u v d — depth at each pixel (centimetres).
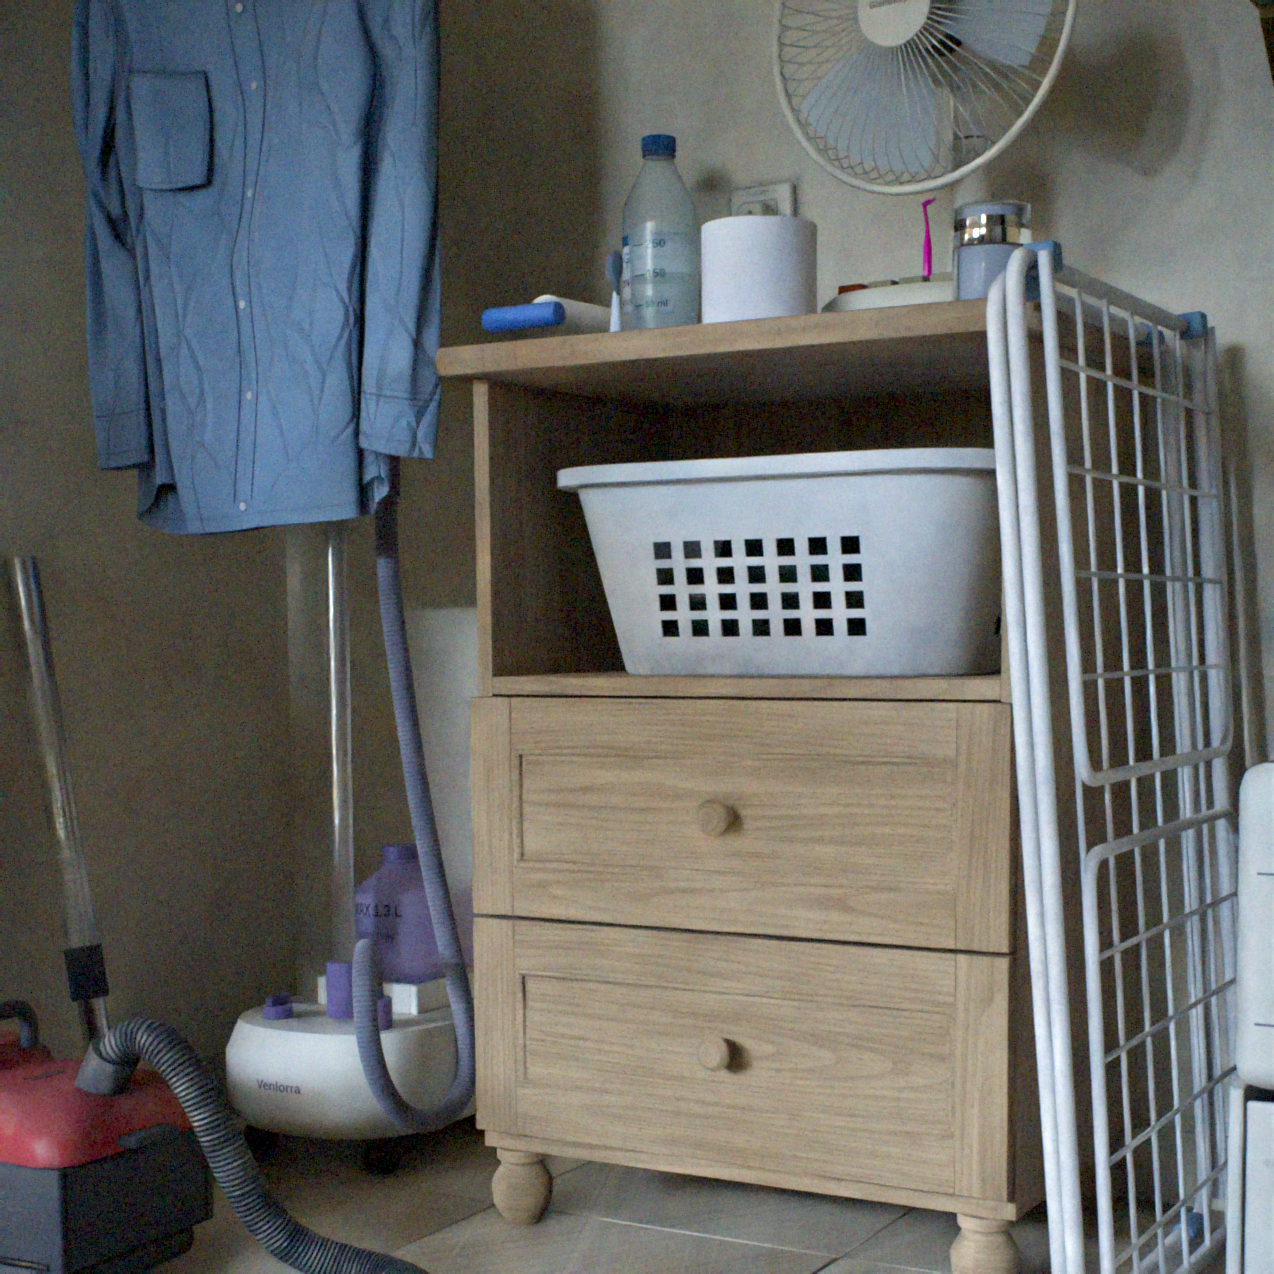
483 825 207.2
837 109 196.0
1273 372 205.6
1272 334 205.3
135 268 228.8
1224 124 205.9
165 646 251.1
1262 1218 175.6
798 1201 219.5
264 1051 231.3
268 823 269.3
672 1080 199.6
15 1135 181.4
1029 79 215.4
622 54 239.0
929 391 219.4
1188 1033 215.7
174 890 254.2
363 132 210.9
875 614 193.2
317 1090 227.6
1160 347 201.3
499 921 207.2
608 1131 202.9
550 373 201.0
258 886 268.0
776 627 198.7
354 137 210.8
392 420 210.6
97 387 231.2
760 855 192.7
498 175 248.9
